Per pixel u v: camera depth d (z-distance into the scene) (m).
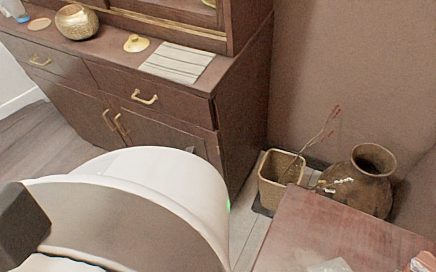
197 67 0.749
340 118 1.111
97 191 0.061
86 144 1.688
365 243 0.443
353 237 0.450
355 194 0.925
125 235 0.053
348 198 0.942
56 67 1.028
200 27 0.776
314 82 1.043
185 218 0.068
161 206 0.065
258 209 1.273
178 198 0.084
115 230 0.053
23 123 1.851
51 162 1.628
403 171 1.164
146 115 0.961
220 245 0.075
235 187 1.217
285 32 0.950
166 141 1.035
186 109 0.803
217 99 0.740
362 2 0.779
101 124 1.243
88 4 0.915
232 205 1.350
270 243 0.455
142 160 0.101
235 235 1.260
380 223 0.460
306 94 1.103
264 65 1.002
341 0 0.799
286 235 0.460
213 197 0.097
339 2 0.805
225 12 0.672
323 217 0.473
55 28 0.951
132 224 0.056
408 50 0.815
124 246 0.051
